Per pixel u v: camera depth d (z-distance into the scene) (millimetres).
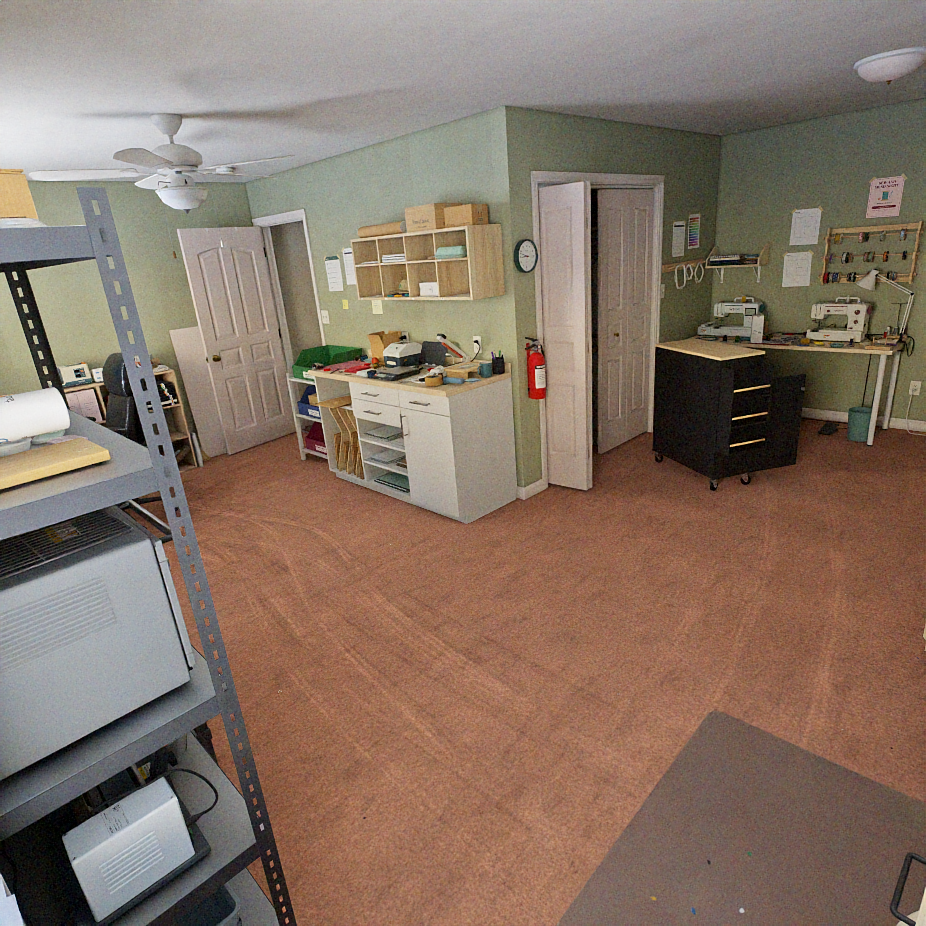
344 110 3187
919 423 4840
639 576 3149
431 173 3934
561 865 1731
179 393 5244
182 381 5556
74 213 4734
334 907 1671
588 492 4235
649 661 2521
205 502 4653
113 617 1064
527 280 3807
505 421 3985
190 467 5459
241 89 2648
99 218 884
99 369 4826
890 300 4745
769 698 2271
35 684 996
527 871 1722
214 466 5481
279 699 2485
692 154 4964
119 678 1091
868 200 4656
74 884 1221
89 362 5000
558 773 2030
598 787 1965
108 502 968
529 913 1614
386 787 2033
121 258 914
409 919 1625
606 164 4161
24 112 2715
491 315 3930
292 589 3311
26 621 969
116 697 1094
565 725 2227
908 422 4890
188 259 5153
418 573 3364
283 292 6089
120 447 1135
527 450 4142
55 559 1030
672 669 2464
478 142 3594
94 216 879
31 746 1010
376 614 3014
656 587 3039
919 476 4038
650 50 2593
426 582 3266
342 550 3703
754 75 3194
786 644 2552
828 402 5275
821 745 2050
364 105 3117
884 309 4790
